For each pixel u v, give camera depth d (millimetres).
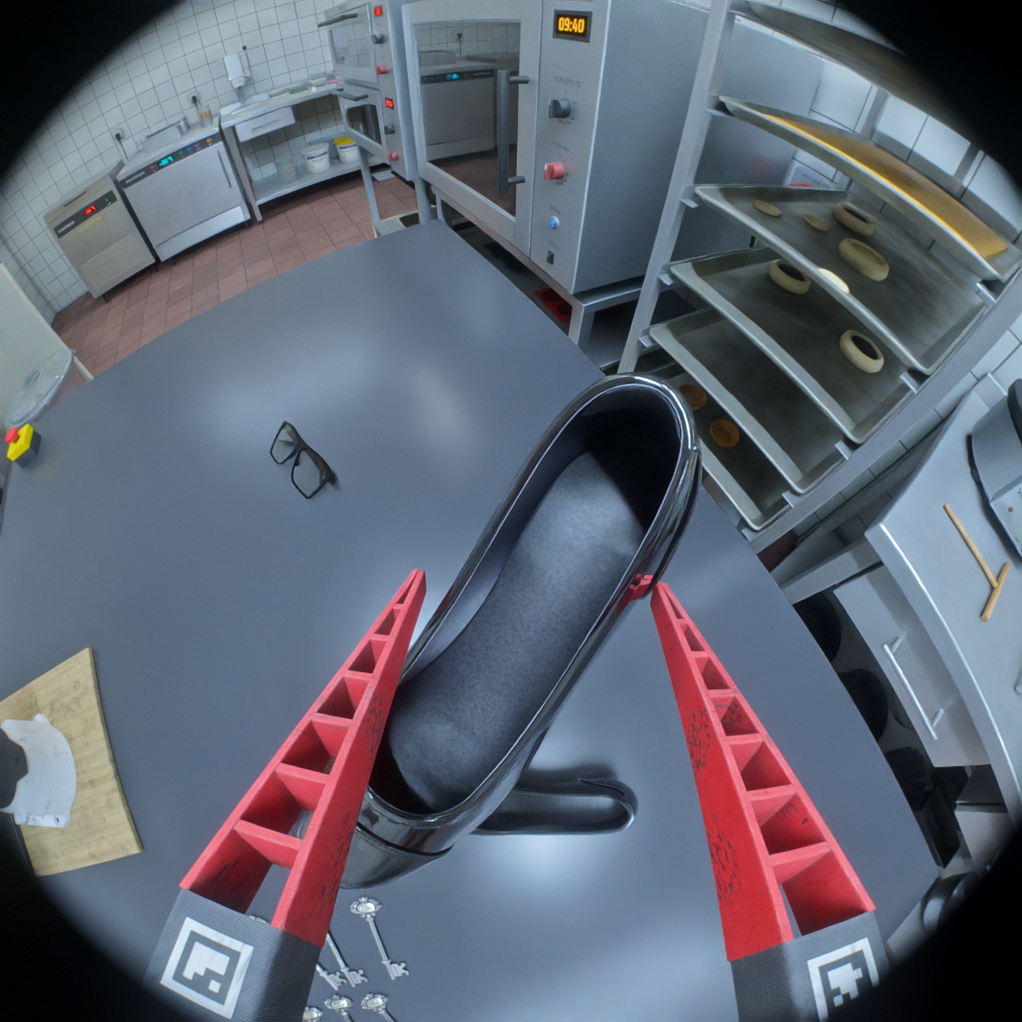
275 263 2200
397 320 751
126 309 2128
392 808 128
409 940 321
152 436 632
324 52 1982
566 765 425
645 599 515
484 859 373
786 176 776
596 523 152
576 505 155
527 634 160
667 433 138
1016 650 337
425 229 927
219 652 469
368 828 131
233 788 391
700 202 481
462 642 172
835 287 364
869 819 357
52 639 448
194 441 625
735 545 548
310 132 2540
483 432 628
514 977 300
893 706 887
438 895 351
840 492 1128
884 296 409
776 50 423
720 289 597
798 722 433
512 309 765
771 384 691
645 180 640
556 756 429
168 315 2026
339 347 719
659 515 94
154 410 662
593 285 832
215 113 1958
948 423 559
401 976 295
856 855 335
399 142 1080
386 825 129
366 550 541
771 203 514
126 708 419
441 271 830
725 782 69
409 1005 274
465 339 724
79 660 430
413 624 125
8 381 1287
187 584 509
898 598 459
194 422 644
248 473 594
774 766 70
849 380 516
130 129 1625
